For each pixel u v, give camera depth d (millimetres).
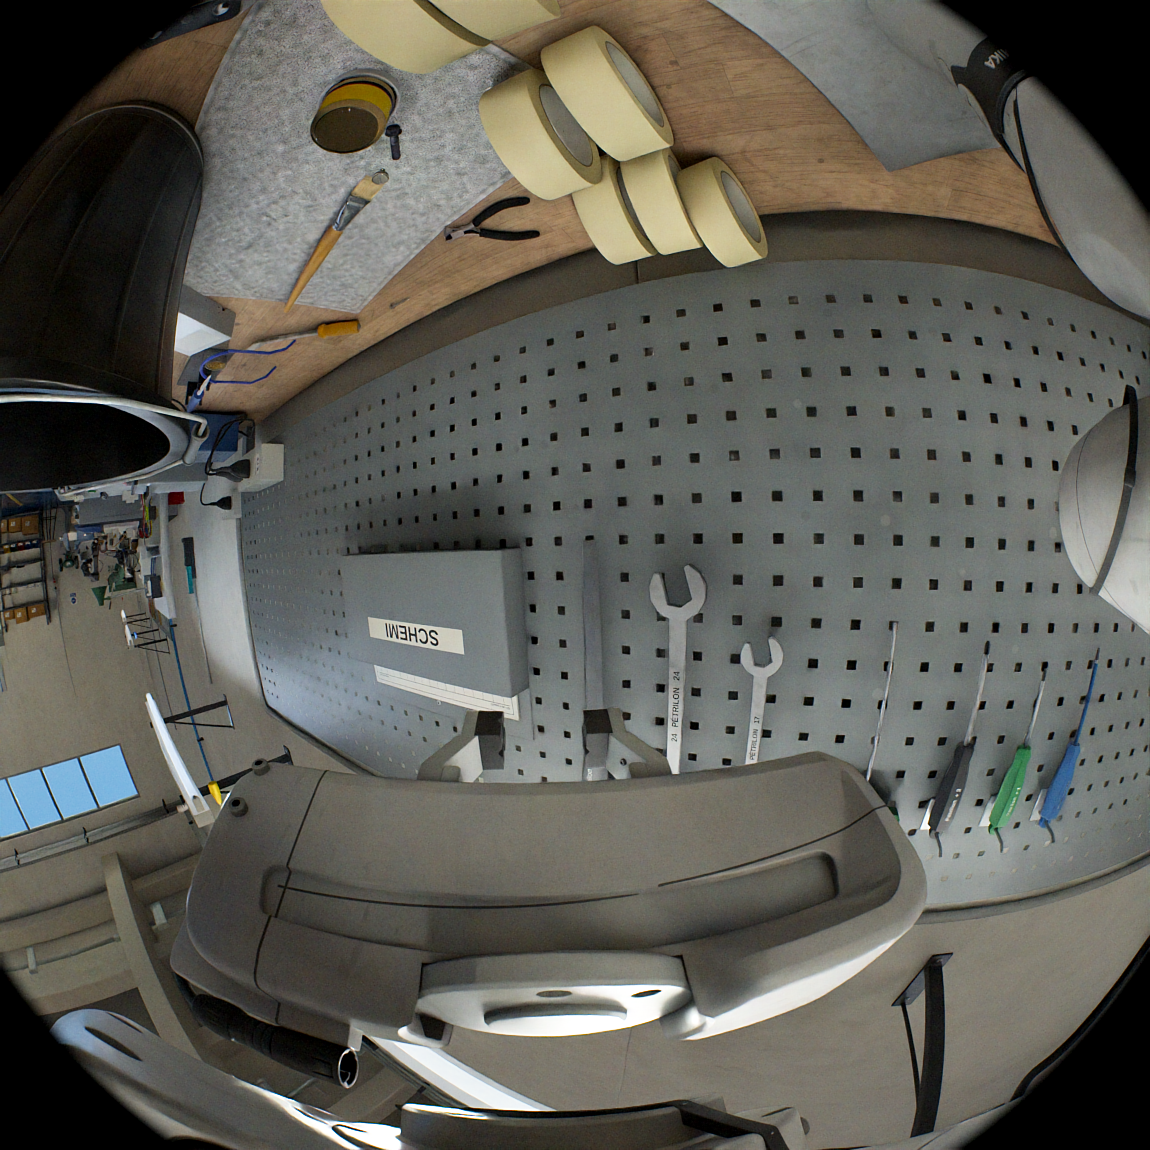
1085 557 97
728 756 396
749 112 176
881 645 312
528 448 463
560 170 190
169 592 1048
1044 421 194
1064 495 112
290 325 495
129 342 123
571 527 450
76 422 192
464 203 316
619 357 397
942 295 225
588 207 260
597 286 467
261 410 833
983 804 253
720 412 359
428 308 548
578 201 258
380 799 100
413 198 293
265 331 486
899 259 282
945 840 275
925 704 292
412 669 551
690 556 393
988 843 243
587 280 472
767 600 362
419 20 54
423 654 534
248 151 147
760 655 371
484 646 479
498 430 480
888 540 300
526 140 165
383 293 478
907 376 266
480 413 489
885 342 269
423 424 539
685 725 415
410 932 67
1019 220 135
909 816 299
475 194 304
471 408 495
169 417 168
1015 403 210
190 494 1558
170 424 176
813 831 89
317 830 86
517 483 476
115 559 4720
